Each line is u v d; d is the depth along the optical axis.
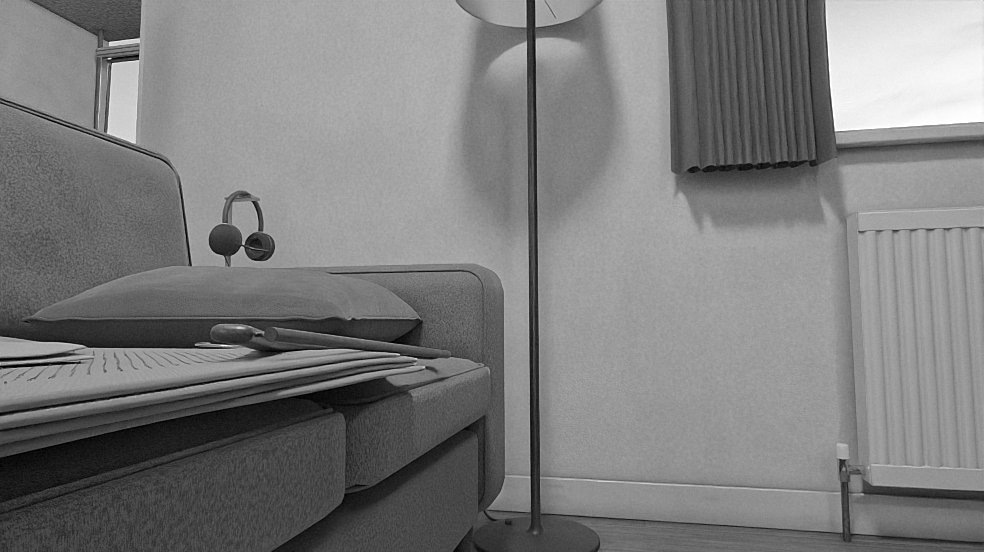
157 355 0.593
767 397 1.472
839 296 1.454
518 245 1.636
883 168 1.455
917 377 1.318
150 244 1.099
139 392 0.306
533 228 1.406
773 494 1.440
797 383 1.460
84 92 4.307
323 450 0.482
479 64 1.700
